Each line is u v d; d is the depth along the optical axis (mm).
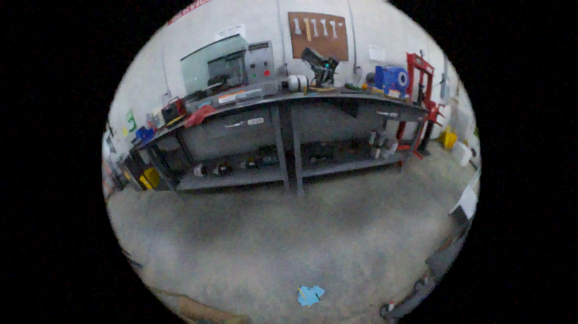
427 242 521
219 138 1447
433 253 401
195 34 551
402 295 284
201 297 406
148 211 995
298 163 968
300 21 678
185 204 1166
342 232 867
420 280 269
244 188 1342
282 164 959
